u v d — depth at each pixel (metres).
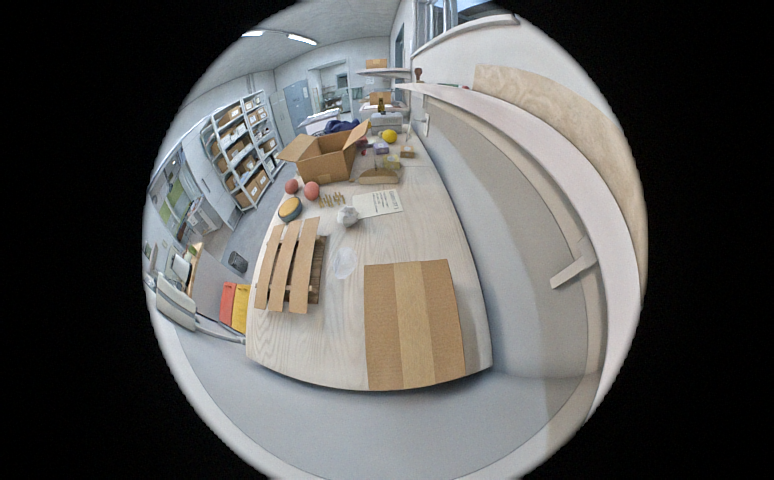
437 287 0.236
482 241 0.328
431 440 0.068
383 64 0.524
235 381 0.073
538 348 0.125
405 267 0.253
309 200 0.474
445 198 0.472
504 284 0.247
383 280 0.242
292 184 0.460
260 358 0.207
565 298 0.097
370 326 0.205
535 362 0.120
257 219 1.618
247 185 1.474
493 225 0.279
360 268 0.349
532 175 0.149
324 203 0.462
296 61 0.976
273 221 0.431
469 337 0.266
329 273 0.341
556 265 0.121
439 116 0.438
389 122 0.708
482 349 0.248
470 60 0.137
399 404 0.181
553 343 0.097
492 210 0.276
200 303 0.299
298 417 0.086
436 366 0.173
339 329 0.277
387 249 0.375
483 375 0.228
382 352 0.186
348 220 0.377
